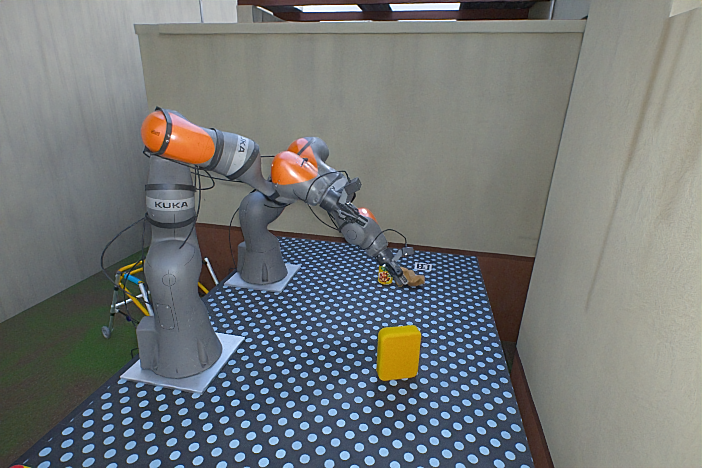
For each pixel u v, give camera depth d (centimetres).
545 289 143.4
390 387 125.9
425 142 265.0
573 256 120.2
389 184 280.5
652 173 82.2
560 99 238.8
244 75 276.4
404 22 241.2
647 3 91.4
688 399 65.1
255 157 116.4
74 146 356.3
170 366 125.0
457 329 158.4
